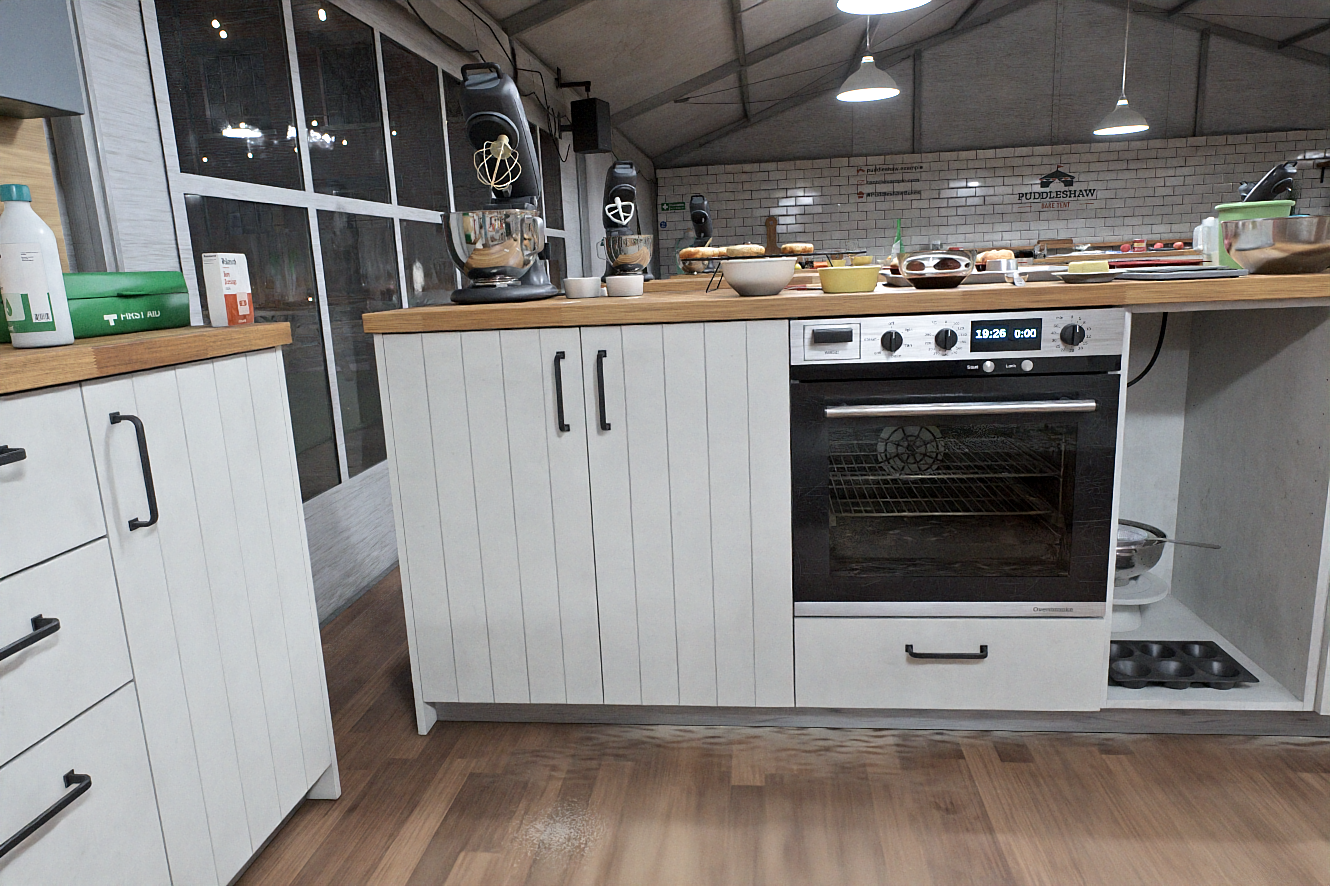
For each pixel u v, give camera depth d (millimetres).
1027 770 1675
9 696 963
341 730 1941
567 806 1628
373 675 2203
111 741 1110
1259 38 9223
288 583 1524
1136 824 1505
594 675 1825
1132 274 1620
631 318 1644
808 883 1399
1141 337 2120
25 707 983
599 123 5288
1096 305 1548
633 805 1622
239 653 1380
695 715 1886
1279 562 1760
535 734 1887
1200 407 2067
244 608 1396
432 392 1735
